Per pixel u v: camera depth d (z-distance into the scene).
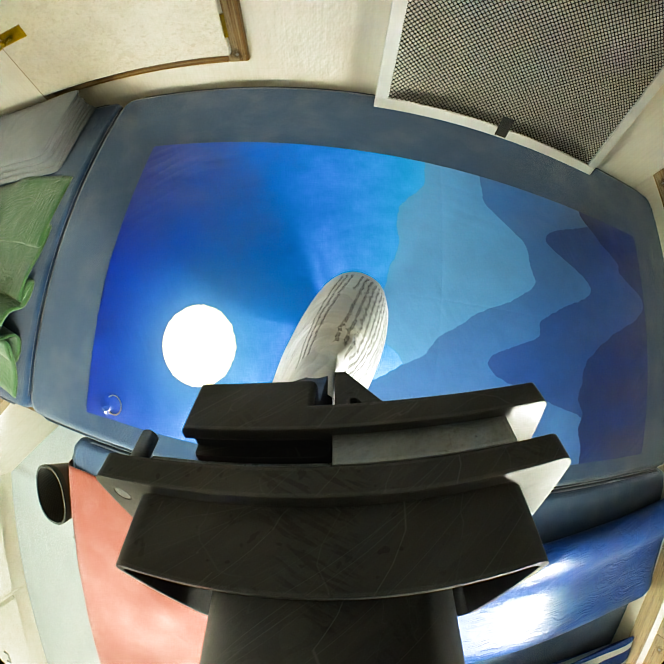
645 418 0.395
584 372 0.404
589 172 0.466
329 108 0.462
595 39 0.230
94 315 0.391
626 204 0.472
